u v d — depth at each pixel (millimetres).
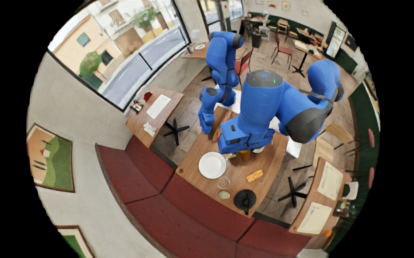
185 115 1891
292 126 158
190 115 1862
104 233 207
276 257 324
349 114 804
